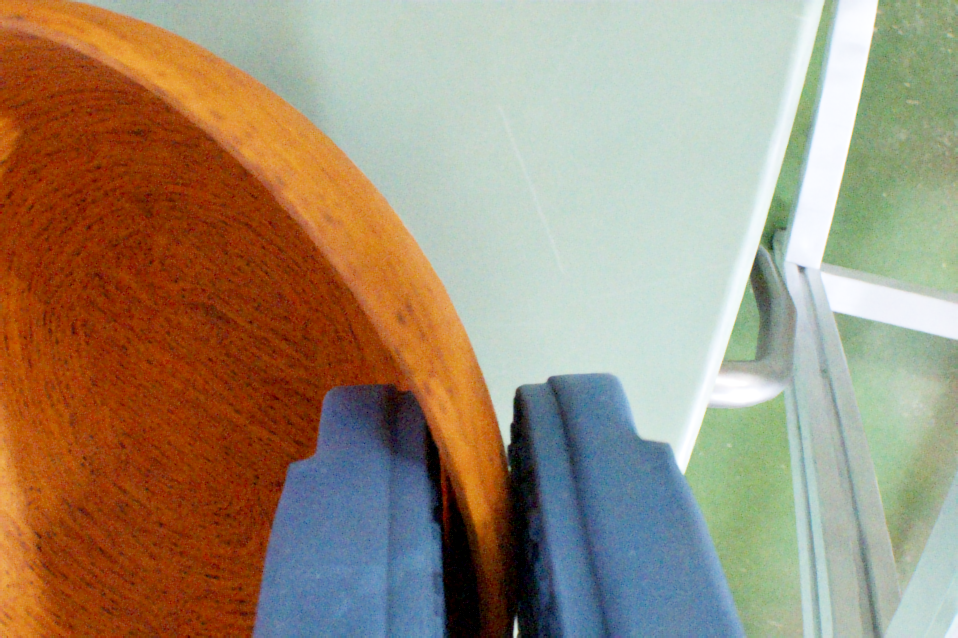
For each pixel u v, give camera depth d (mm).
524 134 118
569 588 66
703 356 123
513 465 96
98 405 144
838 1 747
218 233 125
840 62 766
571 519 72
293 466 79
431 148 122
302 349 130
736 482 1106
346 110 123
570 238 122
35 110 108
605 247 121
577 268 123
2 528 140
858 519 465
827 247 968
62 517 144
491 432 82
